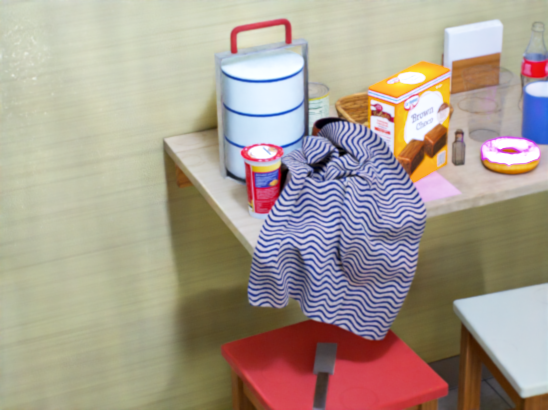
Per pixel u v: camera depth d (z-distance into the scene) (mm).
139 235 2595
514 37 2740
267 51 2338
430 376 2344
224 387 2831
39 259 2533
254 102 2268
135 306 2660
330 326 2493
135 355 2709
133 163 2524
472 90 2682
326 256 2203
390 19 2608
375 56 2630
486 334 2455
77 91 2418
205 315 2734
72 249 2551
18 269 2524
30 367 2625
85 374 2682
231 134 2325
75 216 2524
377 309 2292
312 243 2188
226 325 2765
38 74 2376
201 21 2455
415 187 2263
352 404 2279
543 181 2331
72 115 2434
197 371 2786
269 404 2289
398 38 2633
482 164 2391
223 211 2264
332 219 2204
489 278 2990
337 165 2244
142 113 2487
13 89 2370
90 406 2719
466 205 2287
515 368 2358
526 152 2346
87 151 2476
